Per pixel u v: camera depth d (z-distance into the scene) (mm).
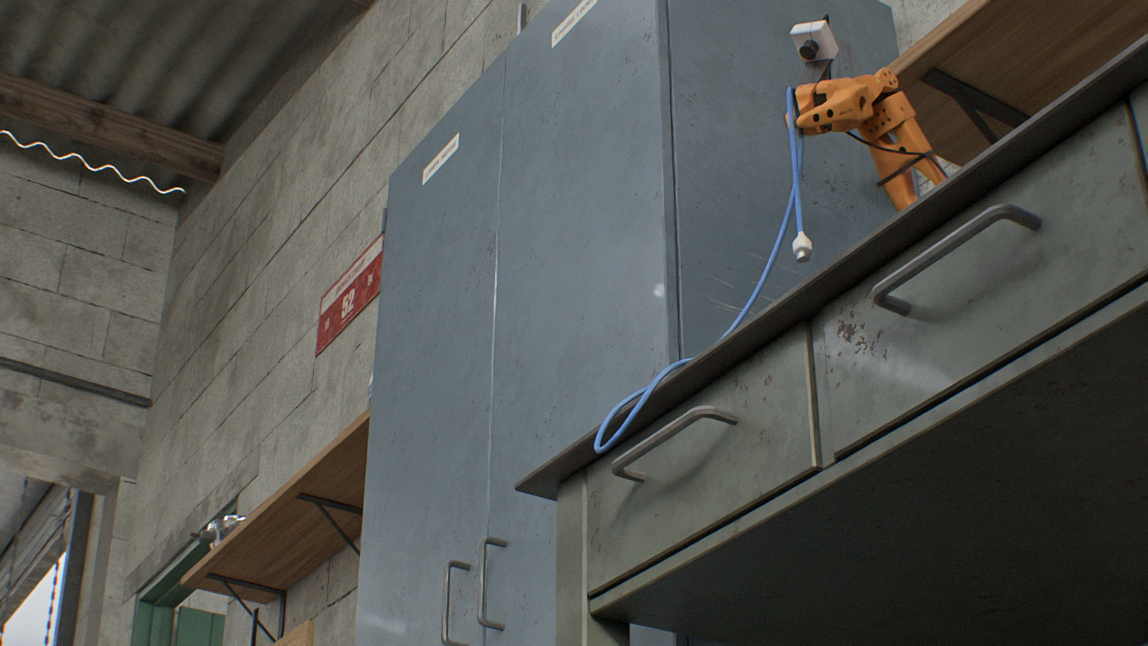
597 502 1378
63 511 6881
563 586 1388
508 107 2312
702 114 1941
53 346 5585
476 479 2053
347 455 3192
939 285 1062
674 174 1868
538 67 2259
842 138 2083
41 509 7480
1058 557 1242
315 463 3232
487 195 2286
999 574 1272
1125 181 932
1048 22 1778
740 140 1960
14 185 5772
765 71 2054
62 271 5737
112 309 5791
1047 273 972
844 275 1142
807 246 1253
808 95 1446
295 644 3415
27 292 5616
